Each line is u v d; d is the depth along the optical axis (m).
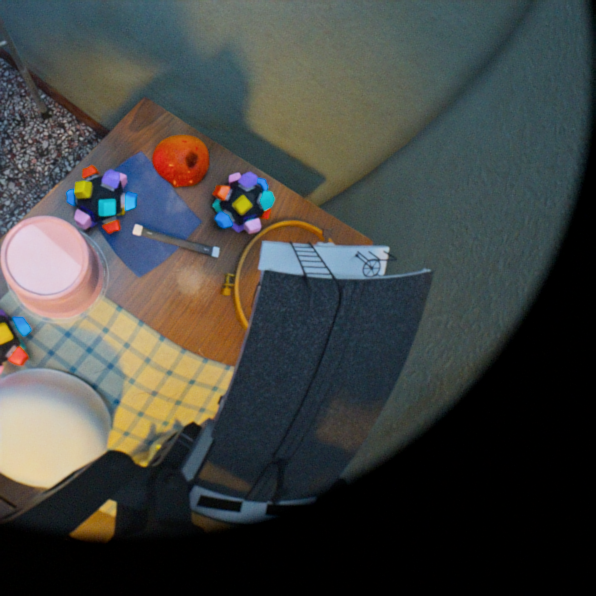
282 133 0.671
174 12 0.688
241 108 0.717
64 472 0.099
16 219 1.001
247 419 0.054
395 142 0.471
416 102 0.407
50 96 1.387
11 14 1.211
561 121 0.094
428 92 0.381
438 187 0.292
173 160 0.378
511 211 0.130
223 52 0.662
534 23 0.169
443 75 0.348
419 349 0.139
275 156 0.725
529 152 0.135
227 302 0.283
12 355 0.193
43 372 0.199
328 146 0.598
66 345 0.241
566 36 0.102
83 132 1.288
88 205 0.305
